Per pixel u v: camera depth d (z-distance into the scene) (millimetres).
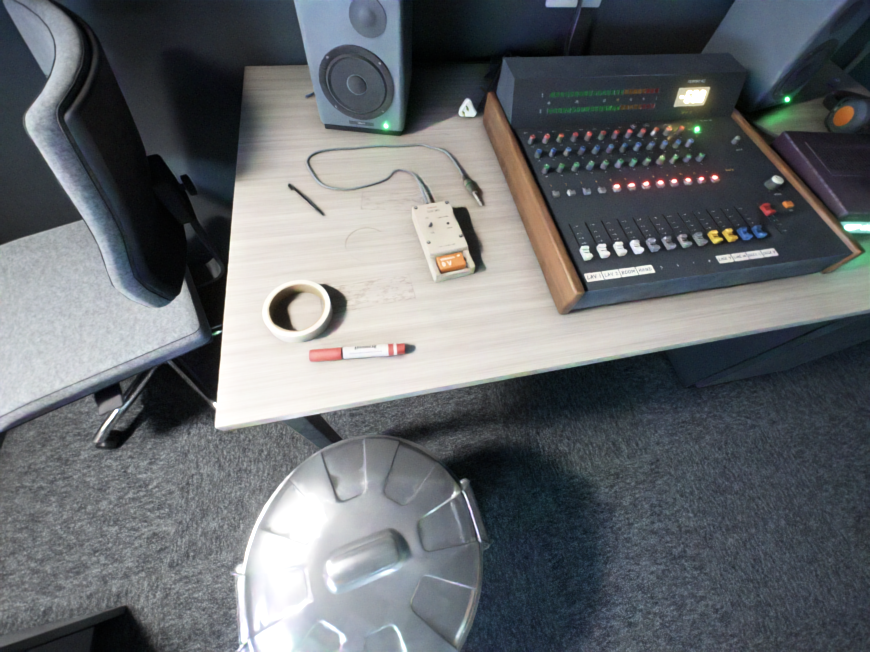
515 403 1291
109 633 916
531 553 1078
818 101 1018
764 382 1418
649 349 594
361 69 665
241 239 625
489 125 790
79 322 820
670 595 1058
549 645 981
